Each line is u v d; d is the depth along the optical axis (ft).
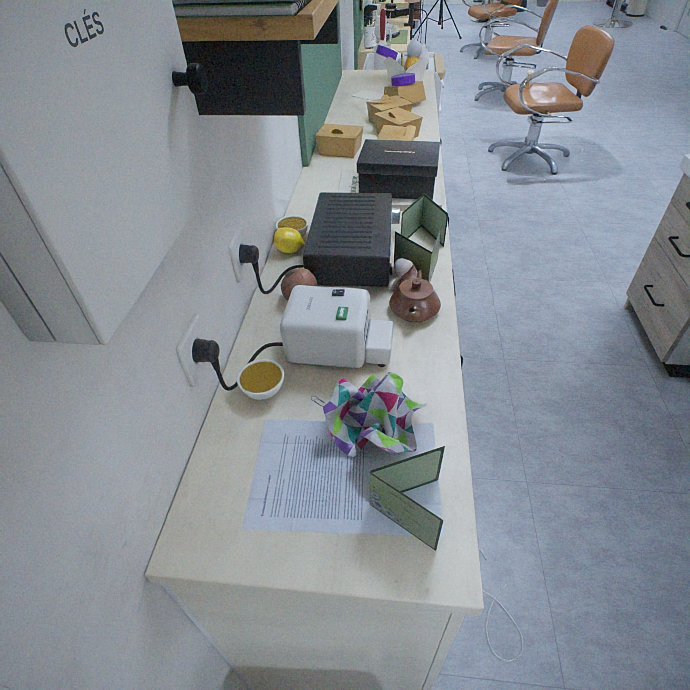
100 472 1.675
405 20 10.882
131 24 1.328
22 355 1.295
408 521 2.031
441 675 4.167
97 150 1.207
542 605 4.540
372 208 3.607
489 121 13.495
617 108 13.910
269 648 2.799
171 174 1.603
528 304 7.715
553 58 17.852
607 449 5.739
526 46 10.701
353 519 2.144
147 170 1.450
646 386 6.417
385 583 1.945
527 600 4.575
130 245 1.378
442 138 12.724
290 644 2.684
